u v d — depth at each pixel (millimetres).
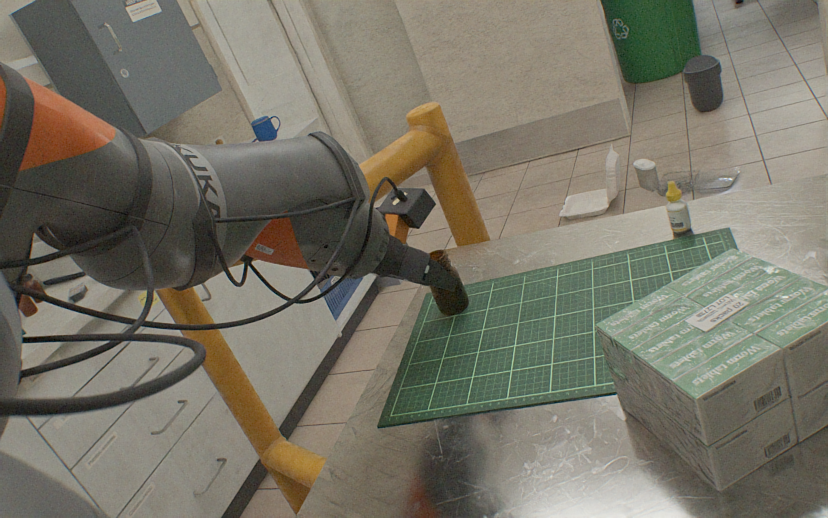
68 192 469
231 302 2231
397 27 3909
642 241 950
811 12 4460
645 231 971
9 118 418
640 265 893
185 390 1989
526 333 856
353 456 776
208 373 1652
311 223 729
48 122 447
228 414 2128
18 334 305
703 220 936
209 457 2026
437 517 646
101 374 1748
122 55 2285
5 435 1504
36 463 1555
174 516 1873
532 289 946
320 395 2636
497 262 1063
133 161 516
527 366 796
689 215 921
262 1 3903
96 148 482
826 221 824
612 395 701
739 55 4261
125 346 1836
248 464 2168
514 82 3807
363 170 1302
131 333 398
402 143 1369
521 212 3430
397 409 820
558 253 1013
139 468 1800
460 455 710
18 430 1532
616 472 611
